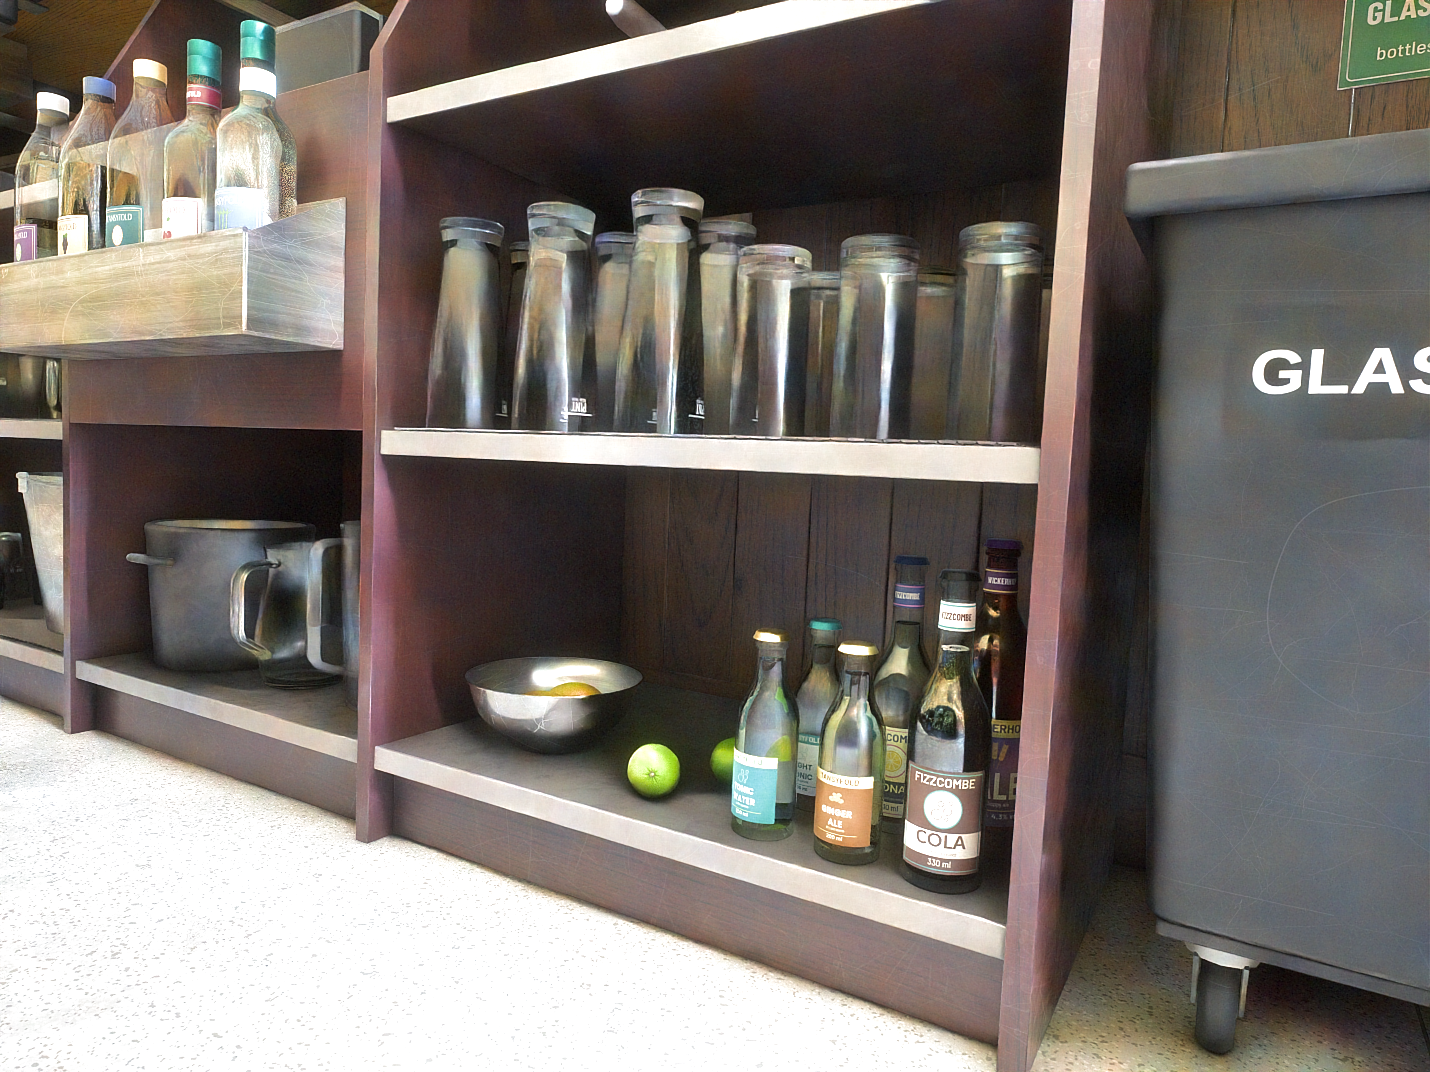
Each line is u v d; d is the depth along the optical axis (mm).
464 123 897
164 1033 625
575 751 948
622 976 720
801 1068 618
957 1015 665
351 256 919
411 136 921
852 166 971
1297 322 545
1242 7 885
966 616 664
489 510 1054
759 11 685
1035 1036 633
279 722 1019
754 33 688
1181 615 592
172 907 795
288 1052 611
